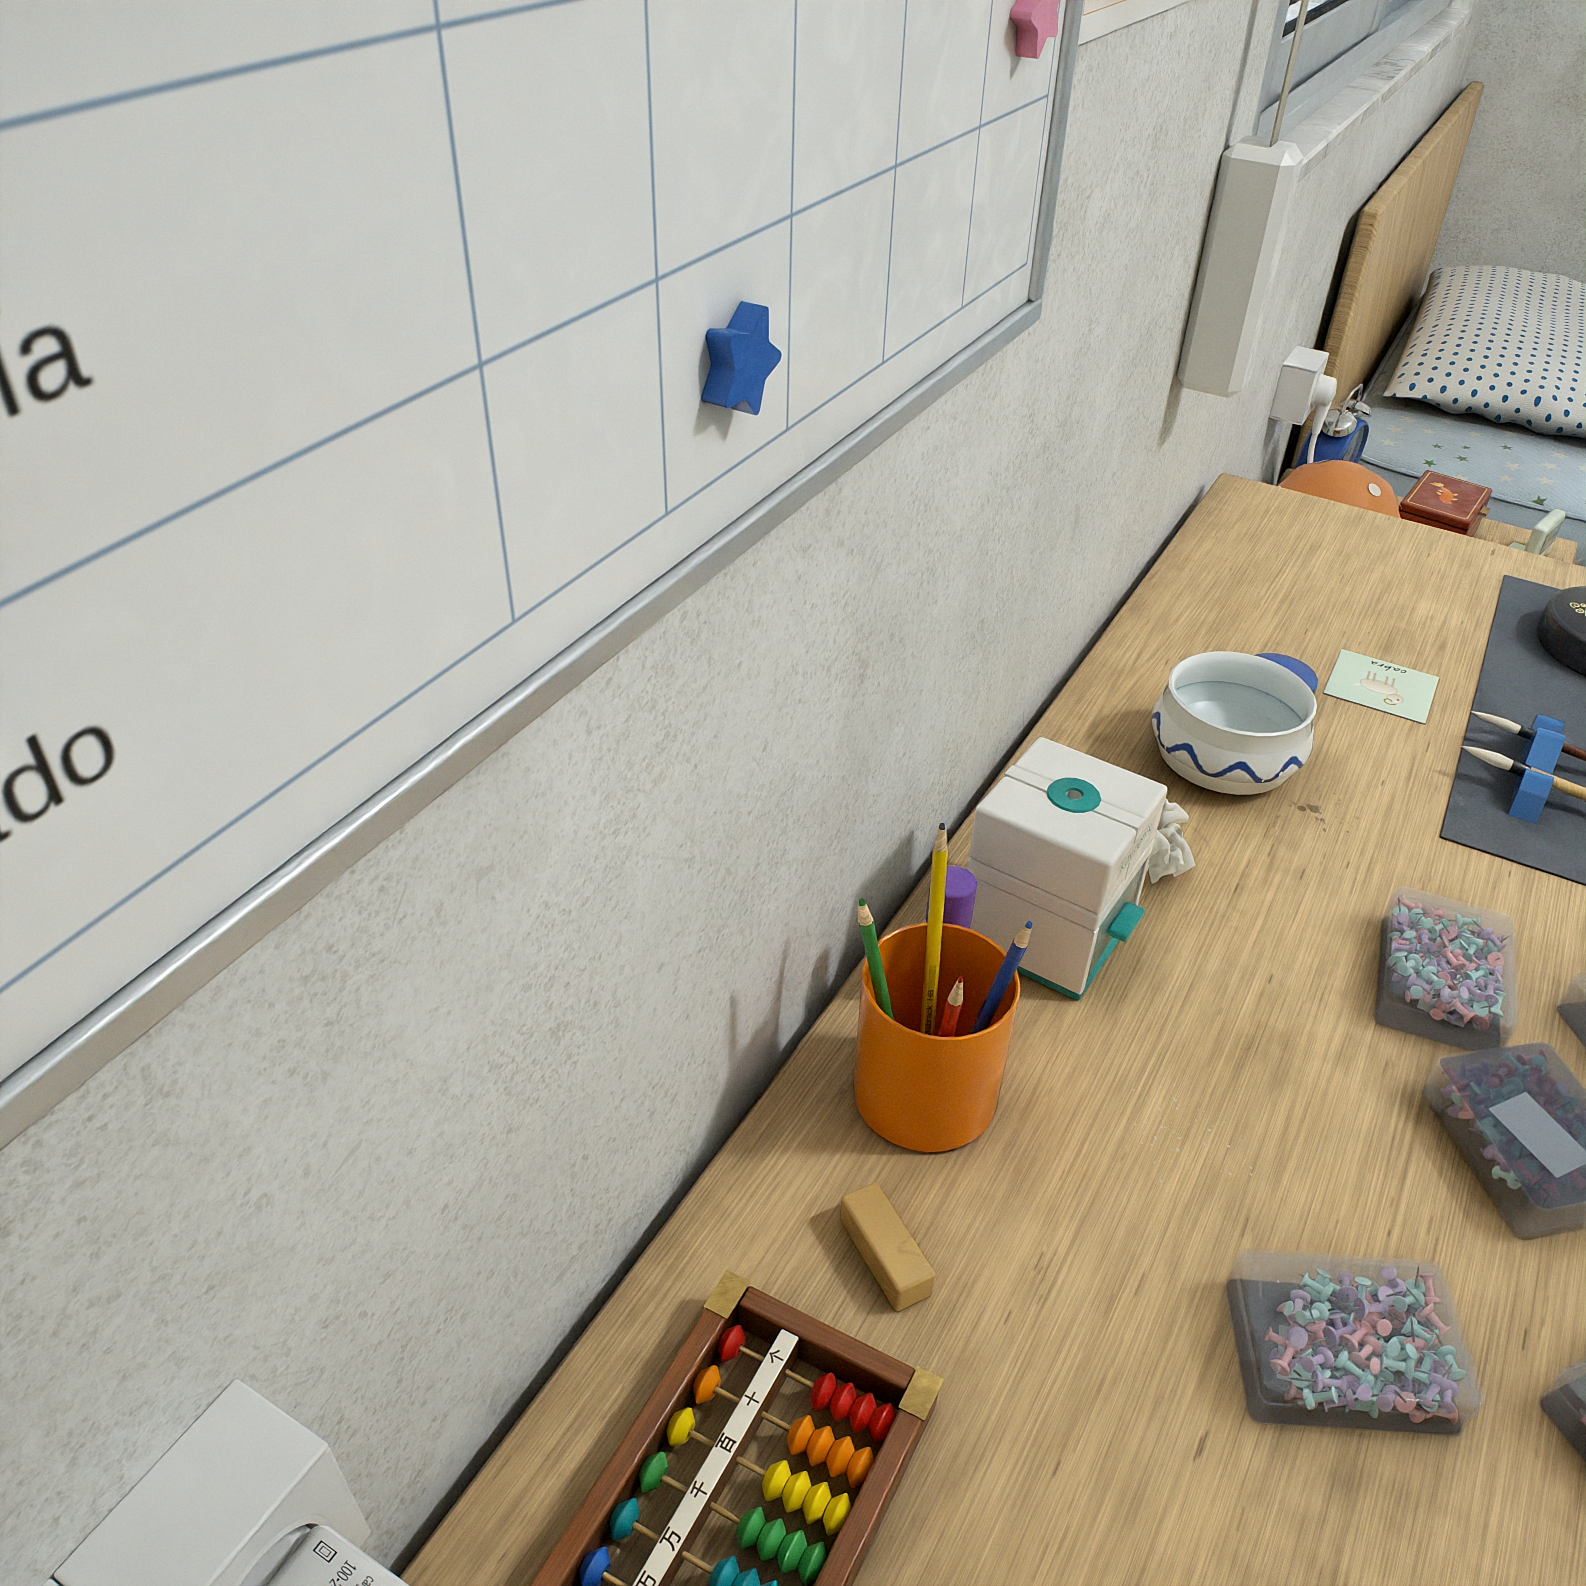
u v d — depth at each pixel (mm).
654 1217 645
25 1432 316
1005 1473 536
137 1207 325
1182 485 1186
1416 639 1042
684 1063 612
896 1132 651
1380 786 895
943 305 546
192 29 222
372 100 260
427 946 399
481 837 404
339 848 324
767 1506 524
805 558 540
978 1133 660
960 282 553
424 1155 438
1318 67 1160
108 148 216
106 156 216
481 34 279
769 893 633
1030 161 576
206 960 296
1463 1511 527
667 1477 520
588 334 347
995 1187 643
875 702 672
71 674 245
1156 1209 635
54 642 240
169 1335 353
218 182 237
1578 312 1928
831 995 776
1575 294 1993
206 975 298
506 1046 461
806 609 558
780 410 454
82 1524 346
